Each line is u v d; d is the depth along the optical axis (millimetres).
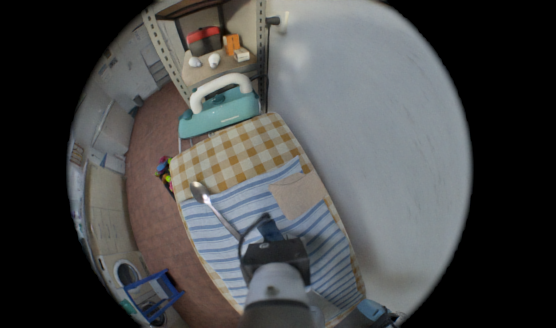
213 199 262
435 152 62
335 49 151
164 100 1545
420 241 90
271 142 313
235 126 324
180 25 280
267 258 131
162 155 1211
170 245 901
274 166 294
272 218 257
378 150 195
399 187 161
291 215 252
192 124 286
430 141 68
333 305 165
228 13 327
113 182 730
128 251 555
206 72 382
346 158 310
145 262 734
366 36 72
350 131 255
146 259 757
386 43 52
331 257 229
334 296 185
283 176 285
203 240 231
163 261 812
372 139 201
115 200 692
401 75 70
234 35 332
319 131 376
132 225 874
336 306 167
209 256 220
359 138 237
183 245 925
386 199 205
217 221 249
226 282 200
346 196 372
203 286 787
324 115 316
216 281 200
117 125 862
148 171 1136
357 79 159
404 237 145
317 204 268
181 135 308
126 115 1099
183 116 259
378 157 202
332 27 109
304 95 349
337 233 247
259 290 72
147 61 907
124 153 1142
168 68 226
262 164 294
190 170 282
